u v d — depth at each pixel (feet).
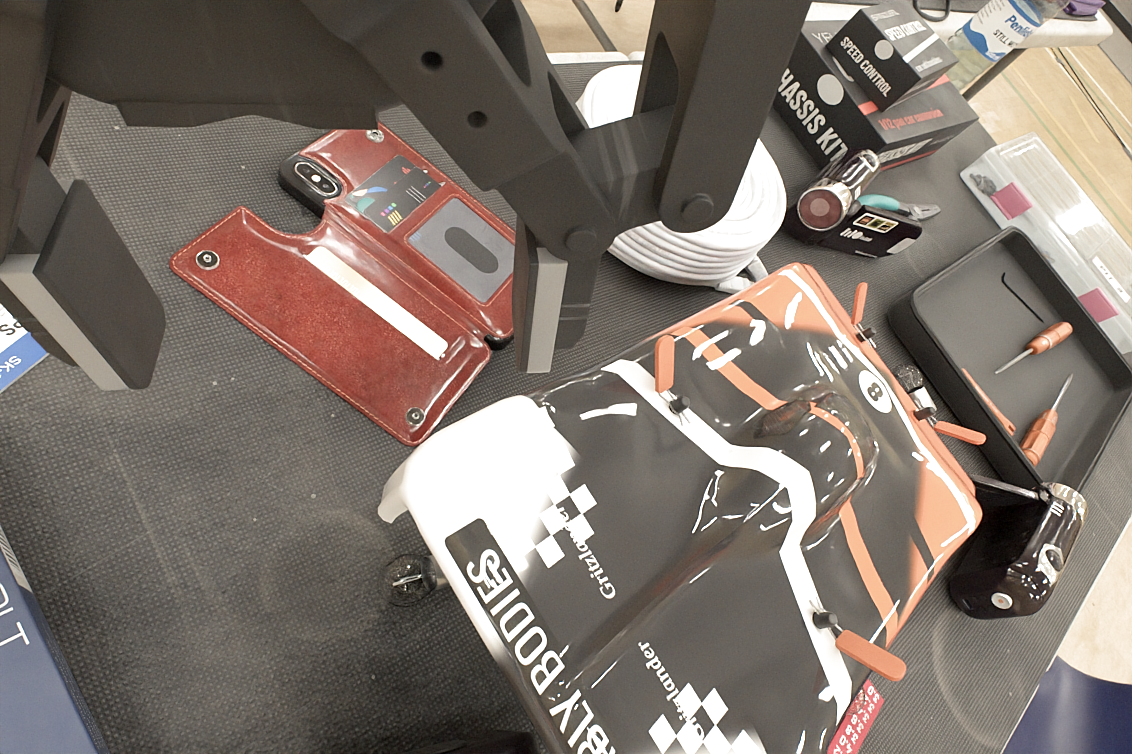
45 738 0.651
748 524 0.829
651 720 0.678
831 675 0.825
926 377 1.828
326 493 0.973
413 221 1.201
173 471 0.896
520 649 0.622
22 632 0.677
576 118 0.358
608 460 0.810
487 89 0.251
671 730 0.686
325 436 1.008
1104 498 1.978
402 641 0.931
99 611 0.795
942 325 1.952
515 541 0.691
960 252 2.262
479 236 1.265
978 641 1.460
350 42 0.228
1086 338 2.298
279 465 0.960
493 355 1.211
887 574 0.959
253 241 1.070
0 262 0.315
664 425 0.883
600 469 0.798
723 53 0.267
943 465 1.155
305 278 1.082
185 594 0.841
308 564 0.920
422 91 0.248
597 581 0.725
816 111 2.015
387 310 1.122
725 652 0.768
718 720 0.721
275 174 1.171
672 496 0.836
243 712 0.815
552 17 6.077
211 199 1.095
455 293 1.181
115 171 1.042
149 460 0.889
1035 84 12.216
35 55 0.221
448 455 0.656
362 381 1.058
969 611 1.442
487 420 0.687
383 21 0.224
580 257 0.359
